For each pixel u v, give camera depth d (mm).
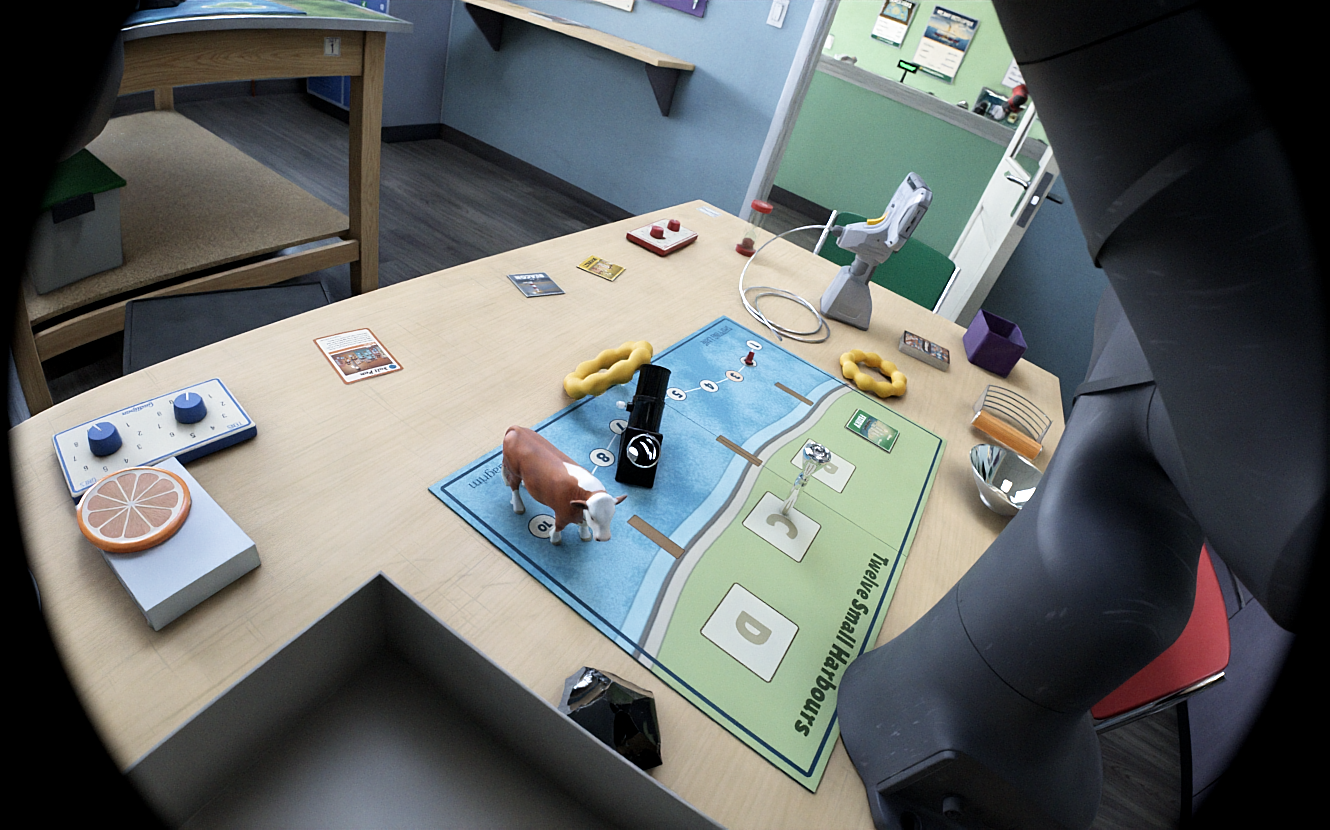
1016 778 327
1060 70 184
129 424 421
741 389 753
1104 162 191
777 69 2459
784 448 676
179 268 1447
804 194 4437
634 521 522
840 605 511
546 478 449
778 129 2553
